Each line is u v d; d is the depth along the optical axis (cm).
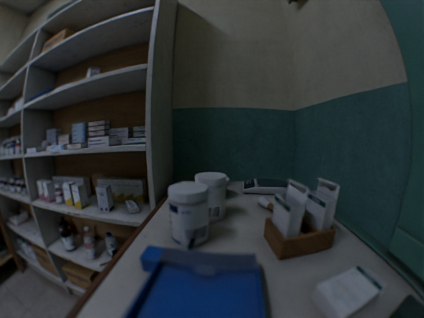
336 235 31.9
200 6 68.1
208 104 78.9
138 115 80.7
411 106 13.8
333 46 36.9
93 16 61.1
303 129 69.4
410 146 17.2
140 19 51.3
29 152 61.8
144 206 77.4
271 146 80.8
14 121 74.0
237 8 67.4
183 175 85.8
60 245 79.3
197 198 31.3
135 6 64.2
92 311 14.2
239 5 66.8
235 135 80.9
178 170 85.5
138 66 50.9
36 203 65.5
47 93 53.7
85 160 86.8
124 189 80.4
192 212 31.3
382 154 26.0
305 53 56.4
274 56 72.2
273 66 73.3
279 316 15.6
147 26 57.7
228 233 38.1
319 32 41.7
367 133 30.9
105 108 80.7
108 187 69.1
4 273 57.7
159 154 63.8
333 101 44.6
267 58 72.7
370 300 11.5
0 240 71.0
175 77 77.2
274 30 68.9
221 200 43.1
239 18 68.8
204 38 72.4
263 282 22.4
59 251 73.4
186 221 31.5
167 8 54.0
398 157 20.9
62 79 78.0
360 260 21.5
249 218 45.2
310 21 44.5
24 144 60.7
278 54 71.8
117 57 75.0
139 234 36.4
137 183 79.5
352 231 31.0
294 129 78.6
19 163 92.4
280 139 80.0
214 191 41.7
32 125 65.5
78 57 69.0
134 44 72.3
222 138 81.5
